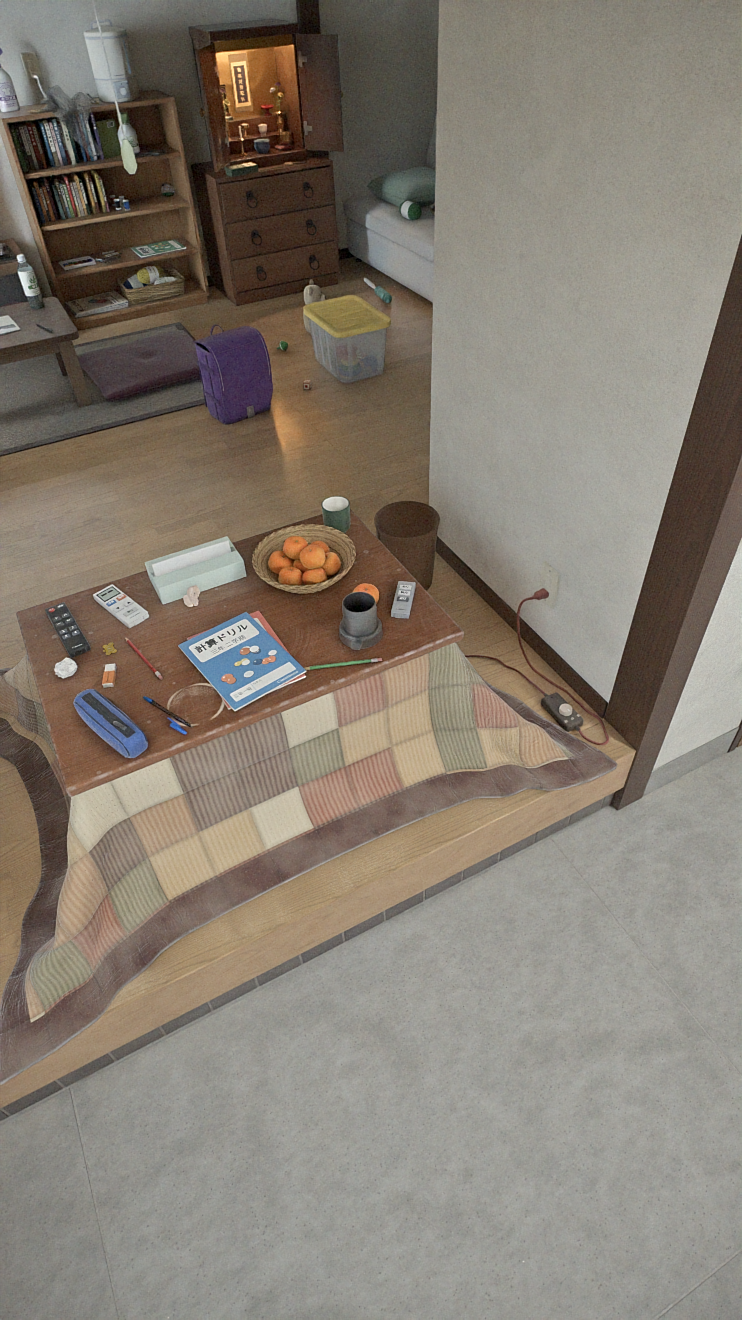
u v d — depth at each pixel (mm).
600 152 1359
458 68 1613
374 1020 1734
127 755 1454
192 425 3241
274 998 1777
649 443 1506
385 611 1755
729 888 1934
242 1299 1392
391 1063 1668
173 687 1604
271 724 1619
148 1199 1506
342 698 1675
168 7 3586
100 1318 1380
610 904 1915
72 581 2498
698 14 1112
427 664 1744
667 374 1403
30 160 3534
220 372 3039
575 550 1853
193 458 3042
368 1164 1535
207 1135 1582
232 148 3901
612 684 1915
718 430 1343
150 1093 1642
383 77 4205
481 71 1554
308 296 3733
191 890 1663
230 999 1763
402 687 1744
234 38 3507
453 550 2441
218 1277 1416
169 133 3780
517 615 2026
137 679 1625
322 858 1711
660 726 1884
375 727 1780
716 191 1186
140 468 3001
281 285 4251
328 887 1681
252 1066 1674
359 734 1765
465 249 1817
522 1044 1687
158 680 1620
